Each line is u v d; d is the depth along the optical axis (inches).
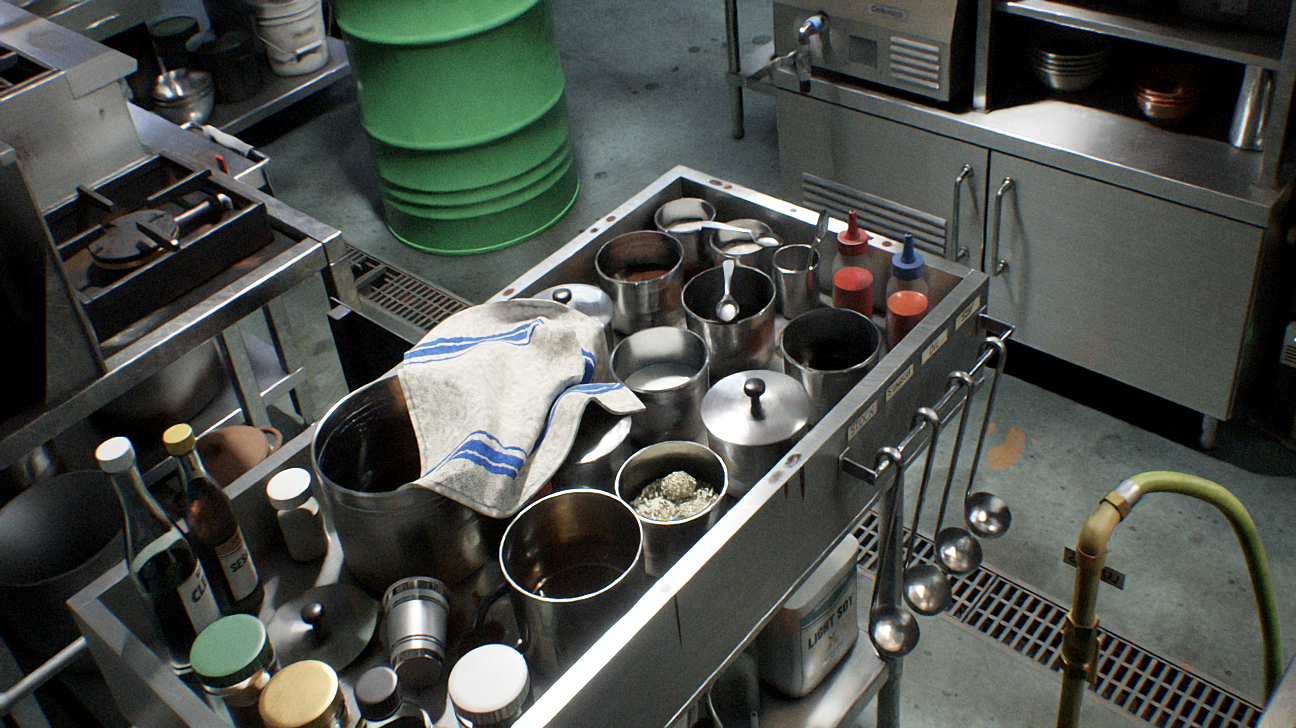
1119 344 100.50
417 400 58.34
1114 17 92.35
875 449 59.86
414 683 52.03
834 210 114.72
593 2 188.04
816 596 72.81
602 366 64.52
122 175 86.35
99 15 136.49
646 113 158.40
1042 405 108.20
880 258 67.14
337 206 148.83
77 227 85.08
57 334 69.10
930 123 102.71
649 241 71.48
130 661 50.16
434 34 123.33
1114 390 108.66
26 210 66.75
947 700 86.20
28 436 68.89
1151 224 93.45
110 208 81.89
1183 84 96.90
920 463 104.38
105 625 51.84
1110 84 102.42
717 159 147.38
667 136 153.10
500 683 46.70
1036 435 105.42
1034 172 98.27
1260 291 92.41
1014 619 90.98
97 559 82.51
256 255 81.39
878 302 68.79
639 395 60.59
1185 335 95.96
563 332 61.49
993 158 100.27
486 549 57.10
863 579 95.38
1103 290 99.10
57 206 83.70
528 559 53.96
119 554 84.19
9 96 86.27
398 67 125.94
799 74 105.60
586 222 139.77
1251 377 99.16
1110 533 55.72
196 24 164.00
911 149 105.48
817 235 68.24
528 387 61.01
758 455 56.82
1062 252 100.05
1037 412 107.59
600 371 64.50
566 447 56.48
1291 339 96.89
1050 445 104.31
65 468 103.53
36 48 92.53
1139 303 97.41
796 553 56.86
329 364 124.46
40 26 95.95
